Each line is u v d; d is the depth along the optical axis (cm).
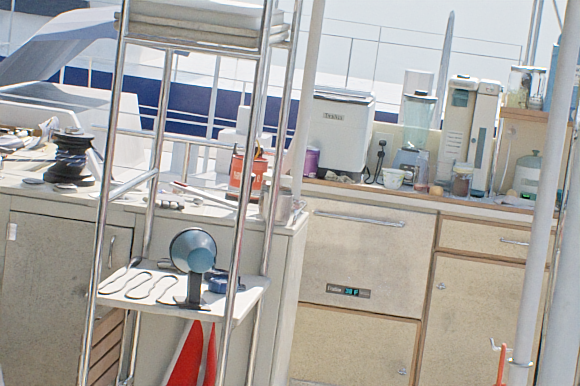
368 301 593.7
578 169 190.8
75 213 490.2
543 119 609.1
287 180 496.5
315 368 601.7
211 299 441.9
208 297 443.9
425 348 595.7
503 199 608.5
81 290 491.3
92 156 658.0
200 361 488.1
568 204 192.2
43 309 493.7
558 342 193.2
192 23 416.1
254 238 484.4
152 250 488.7
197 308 427.0
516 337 349.2
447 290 592.0
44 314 493.8
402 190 606.1
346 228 591.3
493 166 614.1
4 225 493.3
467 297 591.4
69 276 491.4
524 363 349.0
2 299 494.9
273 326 487.1
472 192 611.8
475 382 595.0
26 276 493.0
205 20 418.2
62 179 507.1
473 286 590.7
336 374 601.0
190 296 429.4
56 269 491.6
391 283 591.9
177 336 491.1
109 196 423.9
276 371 489.3
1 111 657.3
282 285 485.5
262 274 481.5
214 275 462.6
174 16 419.0
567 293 192.3
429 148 633.7
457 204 588.6
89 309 424.9
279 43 472.3
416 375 597.1
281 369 502.7
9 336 496.1
